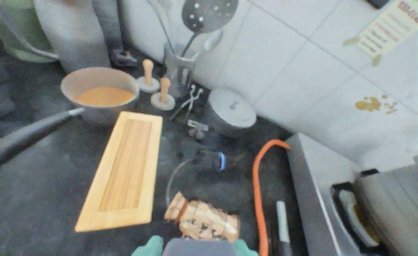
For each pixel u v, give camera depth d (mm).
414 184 199
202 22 211
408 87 357
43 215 171
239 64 443
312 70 397
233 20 364
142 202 169
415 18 269
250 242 251
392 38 300
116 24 396
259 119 557
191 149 330
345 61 358
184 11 187
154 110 361
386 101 397
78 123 261
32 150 207
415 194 193
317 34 336
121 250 180
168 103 388
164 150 300
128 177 181
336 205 289
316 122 518
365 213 236
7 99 217
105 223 143
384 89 377
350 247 235
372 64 346
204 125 399
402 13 270
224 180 313
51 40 255
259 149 435
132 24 443
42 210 173
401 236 194
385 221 211
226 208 274
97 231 182
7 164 186
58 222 173
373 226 223
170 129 343
